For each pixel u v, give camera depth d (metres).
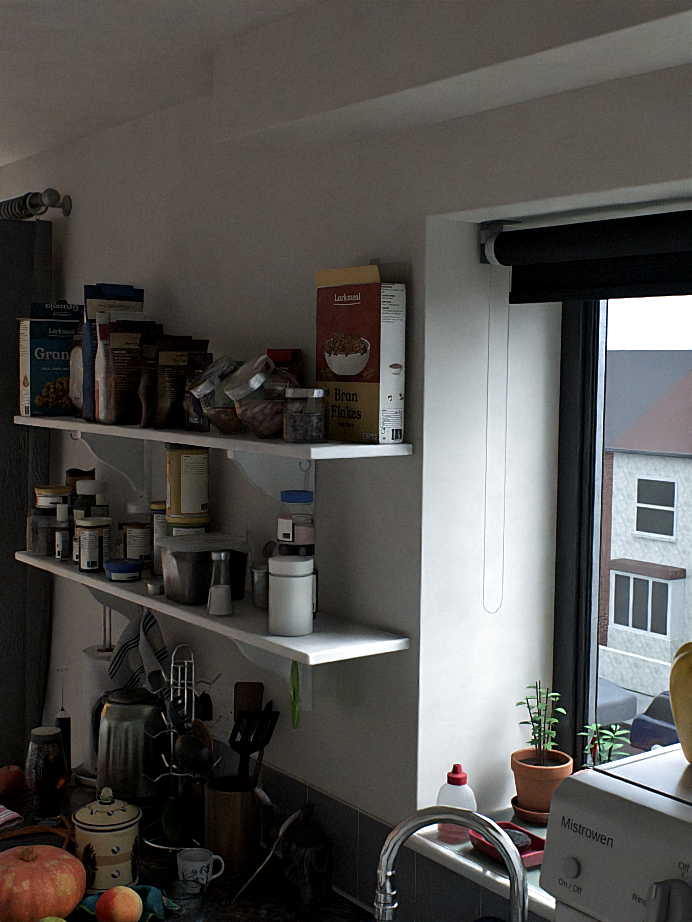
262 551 2.269
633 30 1.317
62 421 2.505
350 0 1.707
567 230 1.757
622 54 1.418
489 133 1.734
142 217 2.613
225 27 1.898
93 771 2.607
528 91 1.613
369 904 2.023
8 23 1.890
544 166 1.649
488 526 1.975
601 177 1.568
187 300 2.466
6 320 2.904
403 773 1.949
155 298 2.578
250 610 2.119
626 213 1.779
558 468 2.058
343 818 2.075
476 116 1.754
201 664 2.474
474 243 1.914
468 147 1.770
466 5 1.515
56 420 2.532
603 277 1.752
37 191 3.074
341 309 1.925
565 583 2.055
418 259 1.871
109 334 2.348
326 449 1.795
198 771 2.086
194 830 2.222
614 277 1.735
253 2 1.765
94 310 2.450
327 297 1.955
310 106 1.796
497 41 1.473
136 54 2.070
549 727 1.981
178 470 2.322
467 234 1.904
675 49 1.393
